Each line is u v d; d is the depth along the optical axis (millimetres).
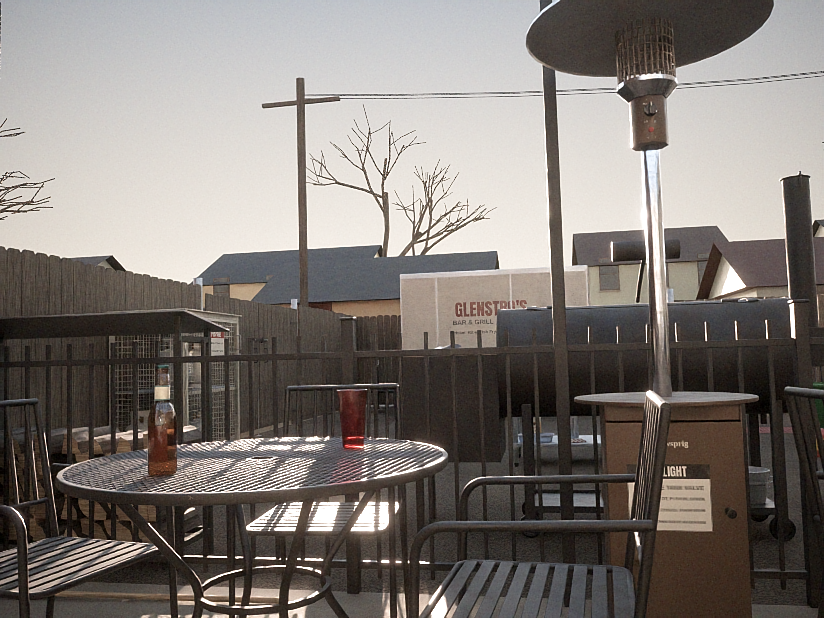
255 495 1283
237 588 3015
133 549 1986
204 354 3112
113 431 3169
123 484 1399
